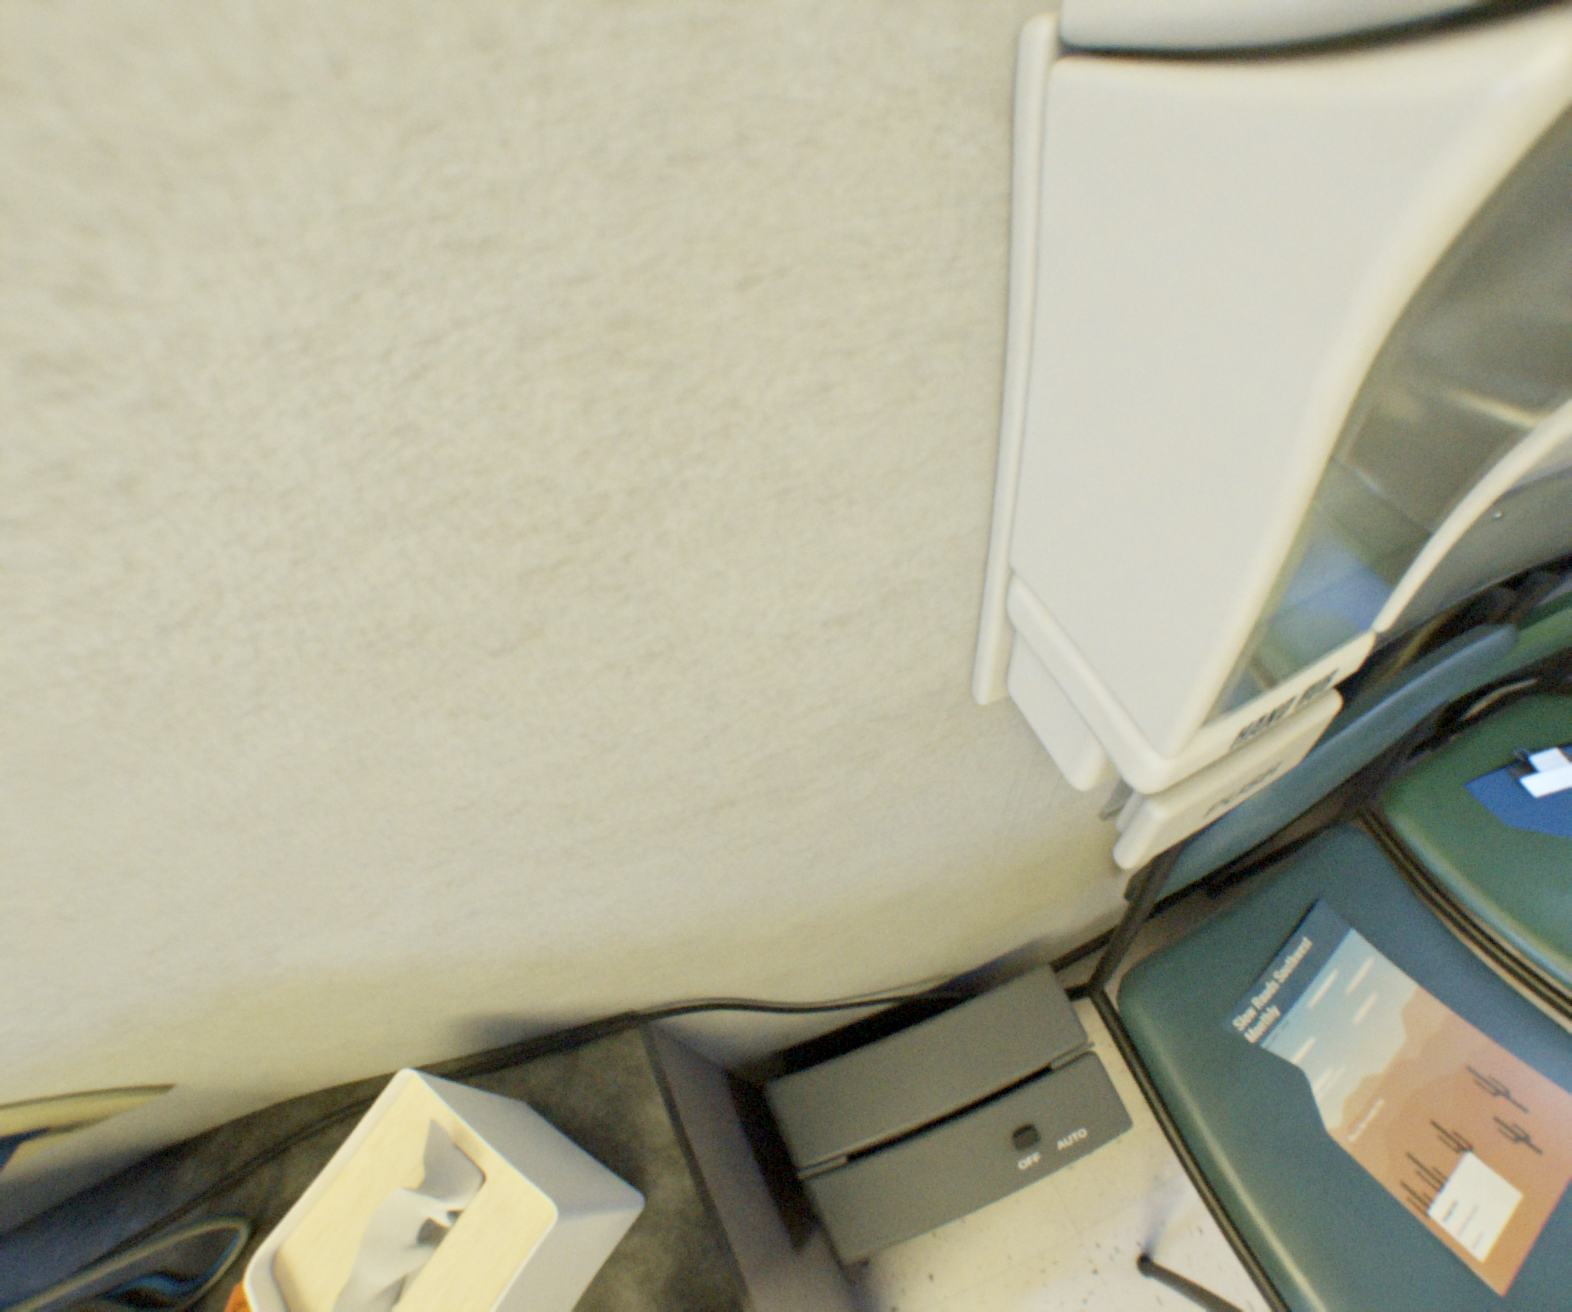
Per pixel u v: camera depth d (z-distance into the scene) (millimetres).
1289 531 121
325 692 193
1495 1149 521
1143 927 1154
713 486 197
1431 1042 569
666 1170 419
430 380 142
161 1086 350
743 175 134
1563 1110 533
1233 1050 612
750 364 173
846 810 371
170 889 224
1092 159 120
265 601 161
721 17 106
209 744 184
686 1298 359
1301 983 632
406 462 155
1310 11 78
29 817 176
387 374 136
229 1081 385
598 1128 440
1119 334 142
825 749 319
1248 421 116
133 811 189
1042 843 546
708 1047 669
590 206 128
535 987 411
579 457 175
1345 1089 560
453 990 378
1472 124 69
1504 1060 554
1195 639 159
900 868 463
